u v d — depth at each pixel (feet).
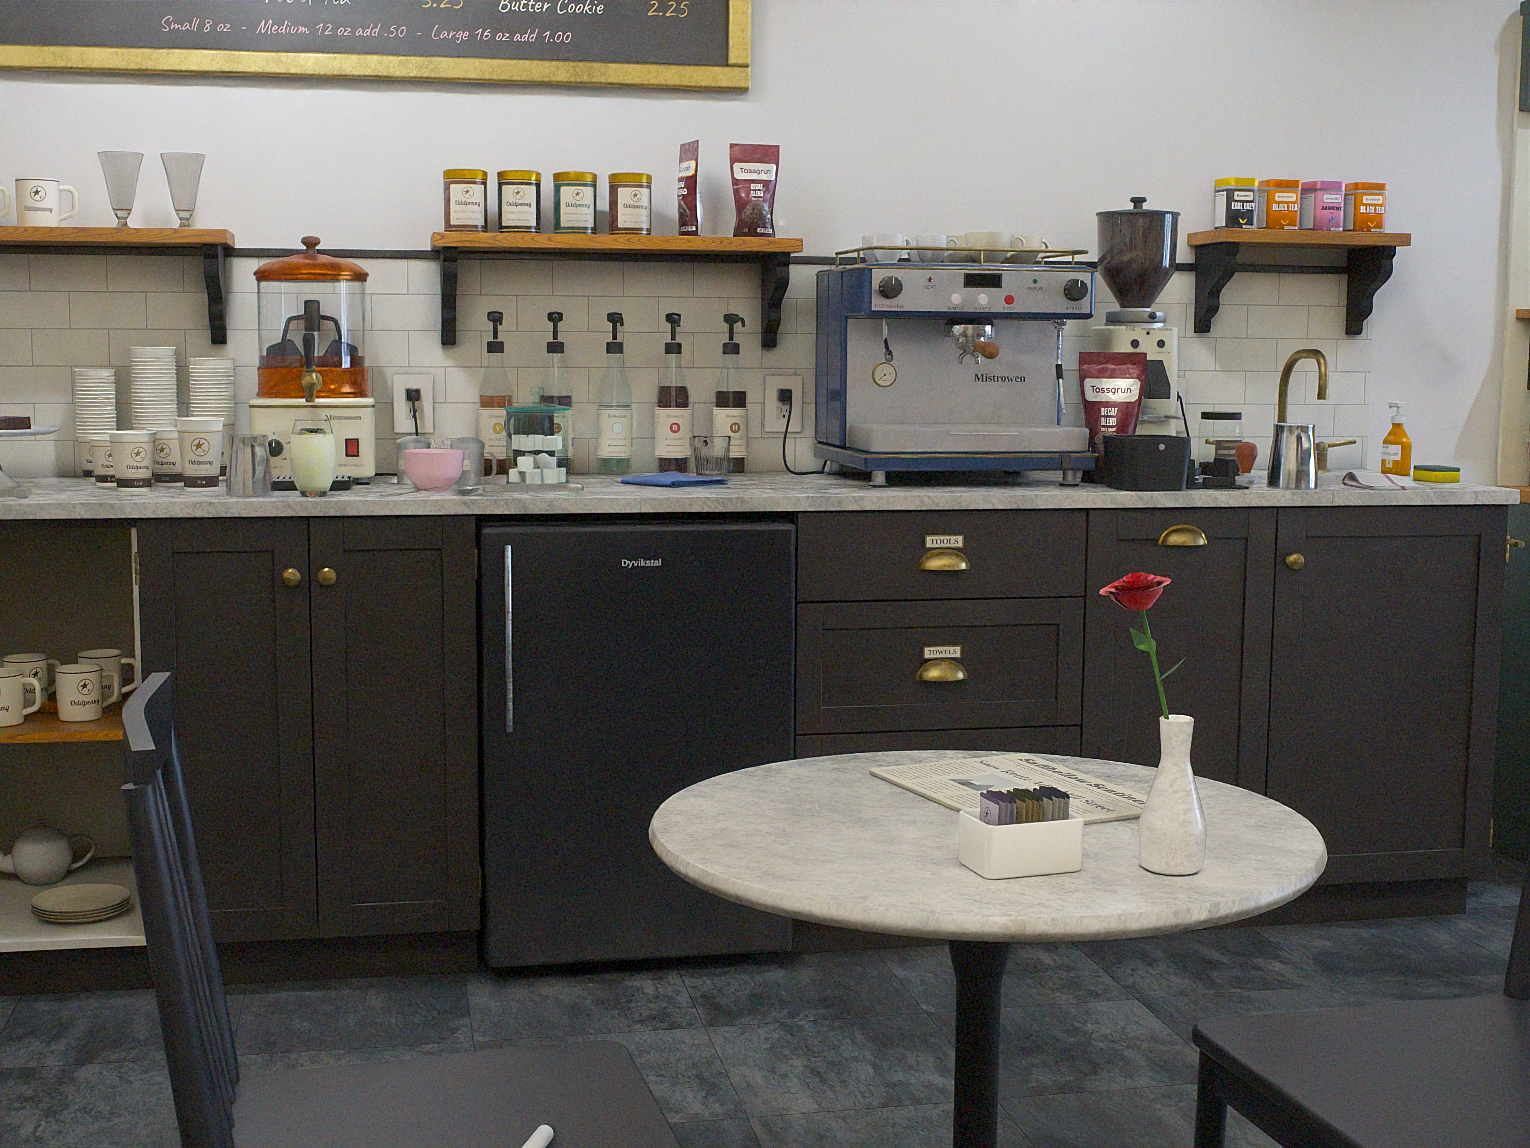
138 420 12.579
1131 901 5.199
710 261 13.533
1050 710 12.334
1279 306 14.447
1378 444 14.781
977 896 5.239
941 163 13.825
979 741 12.263
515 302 13.319
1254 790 12.691
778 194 13.619
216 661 11.281
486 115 13.152
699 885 5.529
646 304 13.501
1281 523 12.493
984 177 13.901
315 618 11.339
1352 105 14.397
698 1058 10.603
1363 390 14.668
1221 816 6.148
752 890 5.333
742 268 13.604
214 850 11.414
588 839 11.706
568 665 11.549
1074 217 14.073
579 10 13.132
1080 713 12.377
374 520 11.338
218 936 11.456
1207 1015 11.331
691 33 13.302
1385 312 14.657
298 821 11.466
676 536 11.582
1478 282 14.782
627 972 12.047
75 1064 10.403
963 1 13.711
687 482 12.354
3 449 12.766
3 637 12.864
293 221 12.985
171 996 5.022
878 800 6.337
